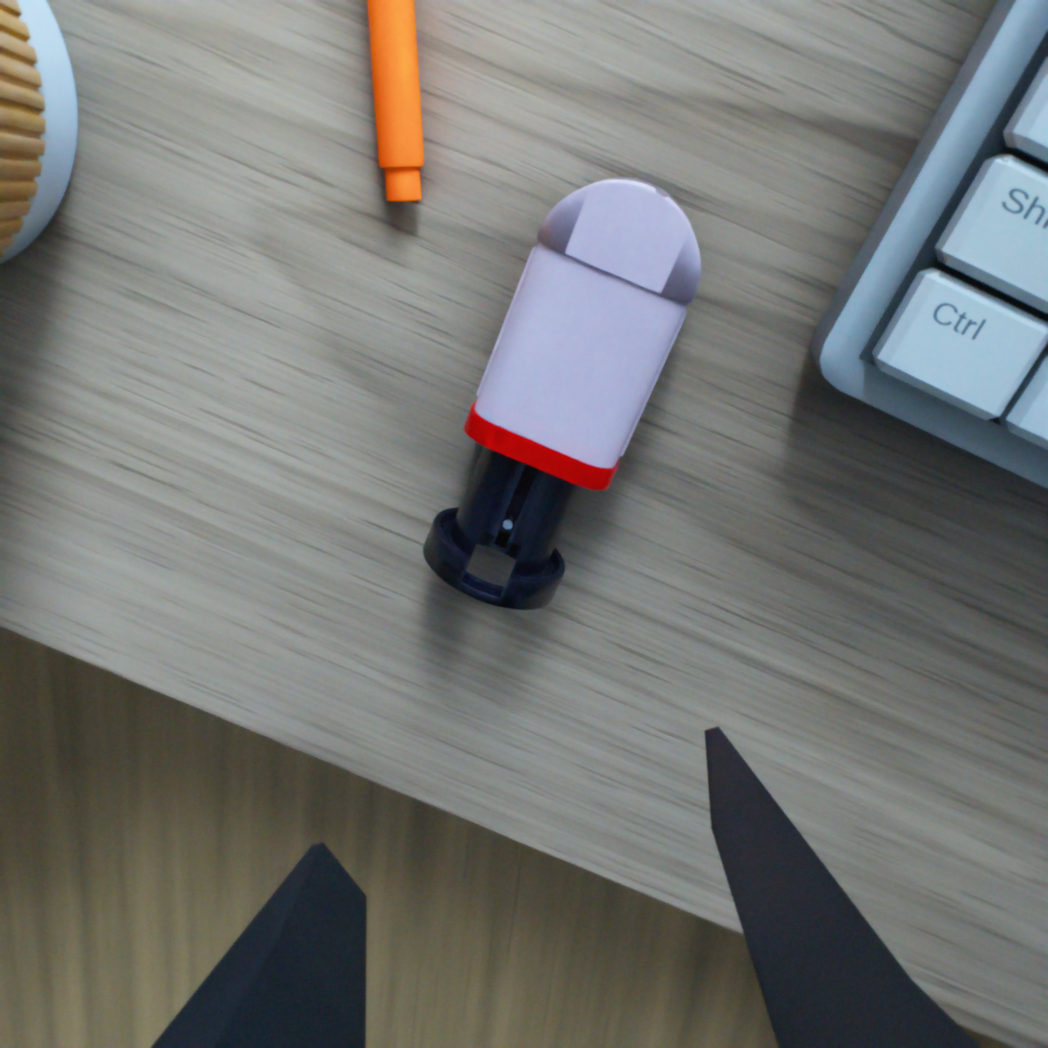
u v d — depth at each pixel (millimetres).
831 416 195
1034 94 149
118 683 358
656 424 200
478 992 386
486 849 363
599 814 232
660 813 230
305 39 184
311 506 215
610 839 234
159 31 186
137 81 190
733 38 175
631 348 169
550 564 200
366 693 229
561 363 171
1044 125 148
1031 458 175
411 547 215
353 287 198
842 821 225
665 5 175
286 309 201
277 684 231
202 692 234
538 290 168
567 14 177
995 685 210
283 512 216
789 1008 69
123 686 358
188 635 229
